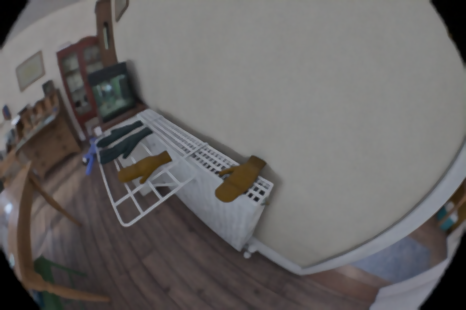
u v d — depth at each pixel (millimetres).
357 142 211
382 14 69
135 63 716
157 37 446
